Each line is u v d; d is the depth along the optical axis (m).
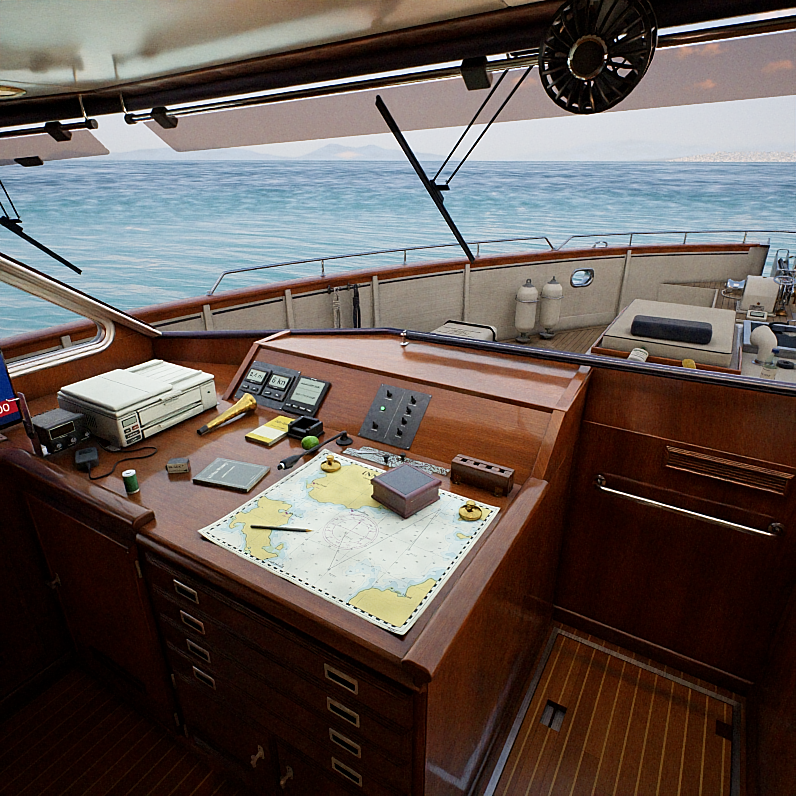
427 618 1.088
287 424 1.856
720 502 1.725
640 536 1.909
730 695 1.915
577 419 1.790
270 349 2.128
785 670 1.570
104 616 1.653
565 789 1.627
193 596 1.314
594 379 1.821
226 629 1.281
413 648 0.987
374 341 2.167
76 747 1.739
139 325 2.317
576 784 1.640
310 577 1.193
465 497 1.479
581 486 1.959
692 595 1.887
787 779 1.333
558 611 2.200
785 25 0.559
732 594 1.812
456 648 1.116
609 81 0.567
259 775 1.474
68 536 1.573
